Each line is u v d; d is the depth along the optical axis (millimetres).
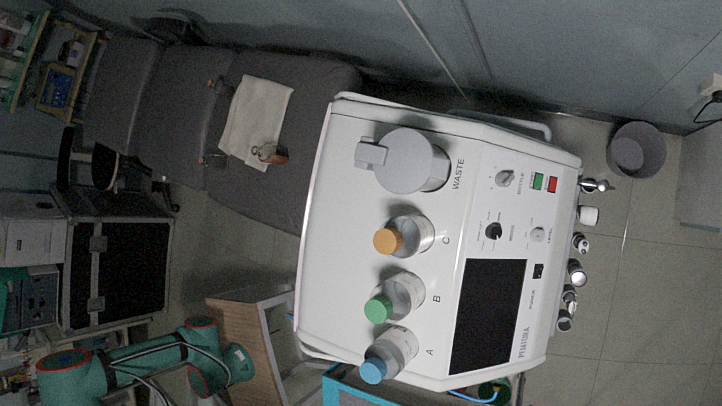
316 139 797
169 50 825
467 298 473
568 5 654
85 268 673
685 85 935
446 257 468
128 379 295
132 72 757
